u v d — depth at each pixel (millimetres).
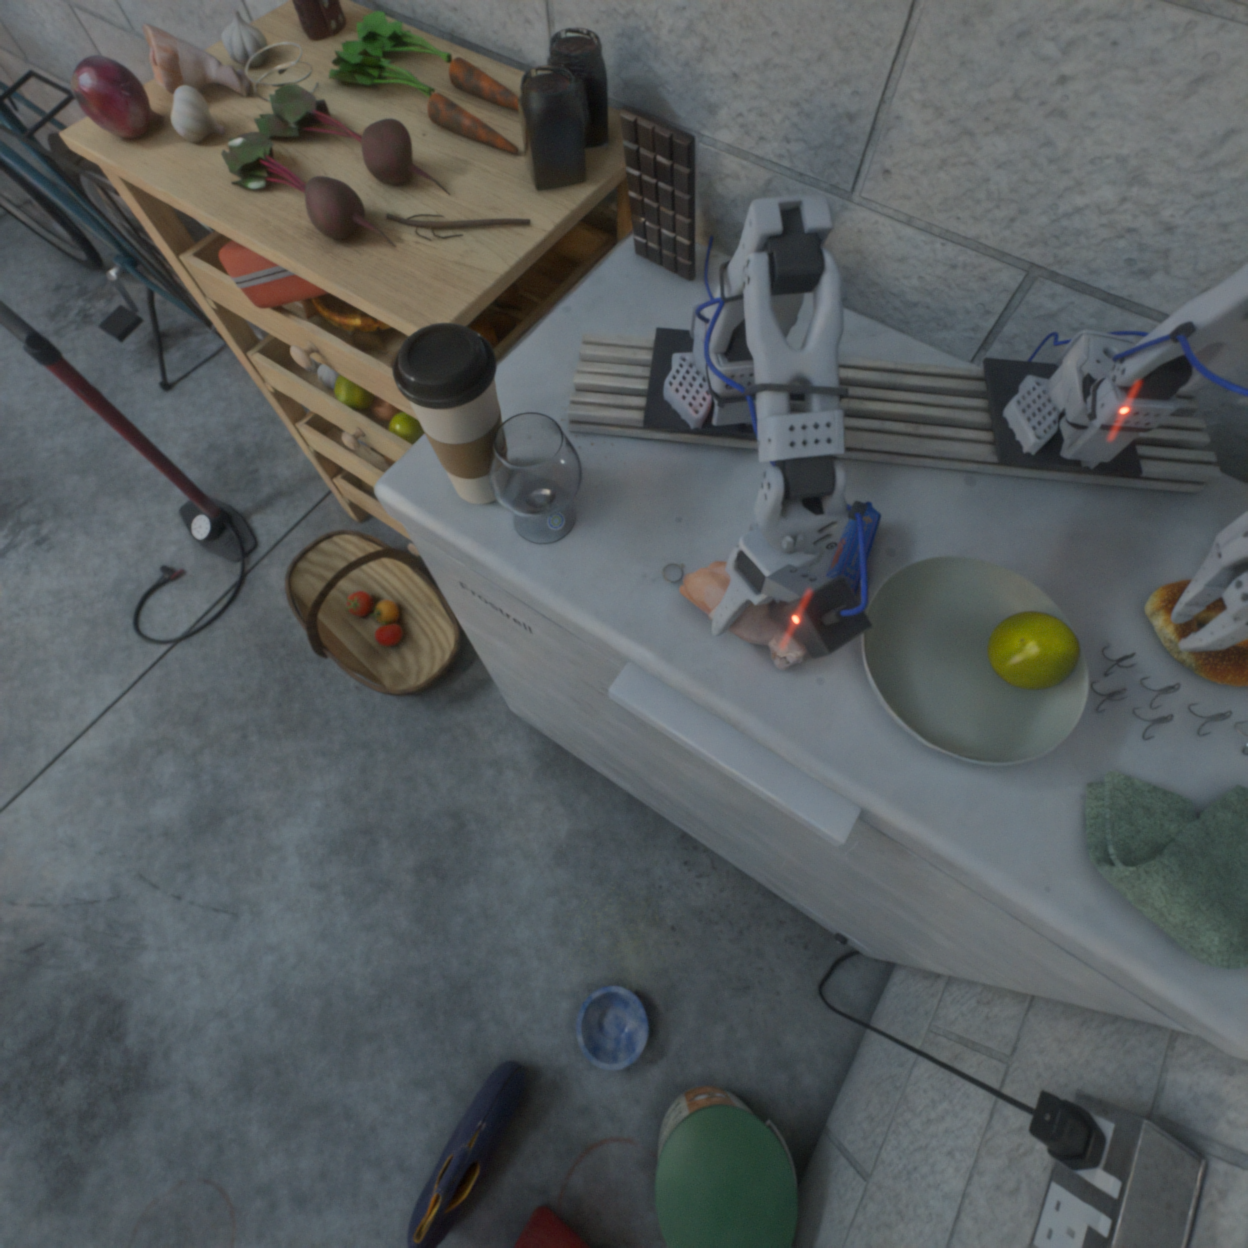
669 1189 938
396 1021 1186
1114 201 625
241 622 1520
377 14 868
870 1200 882
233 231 744
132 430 1303
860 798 529
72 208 1548
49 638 1504
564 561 615
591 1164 1099
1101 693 560
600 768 1278
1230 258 610
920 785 528
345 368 916
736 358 530
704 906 1266
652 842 1316
